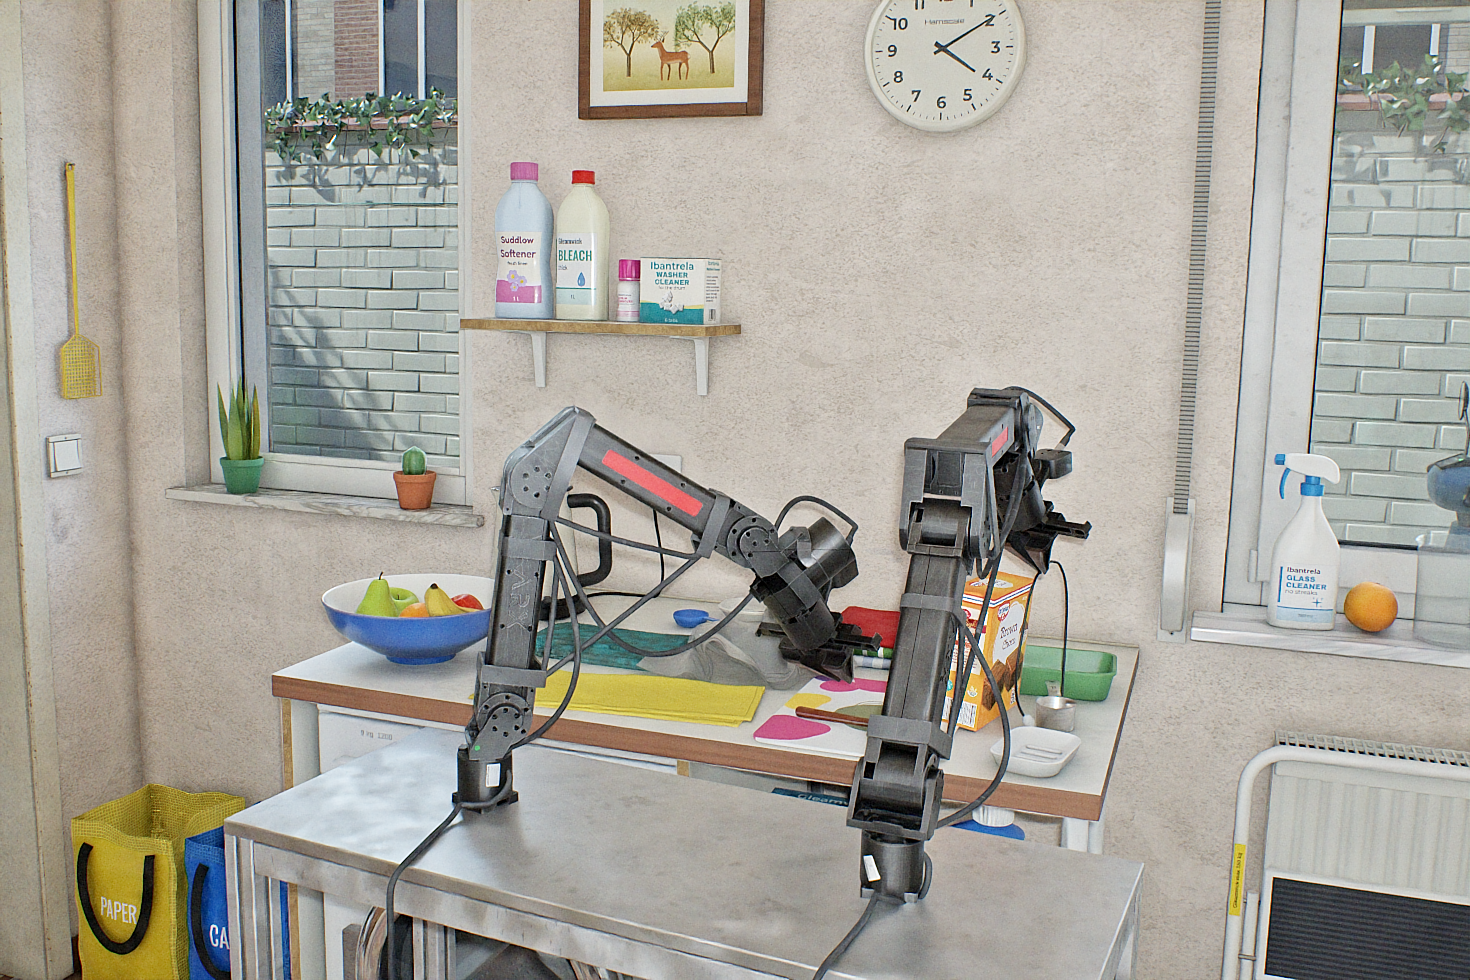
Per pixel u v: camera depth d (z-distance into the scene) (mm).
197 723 2873
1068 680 1864
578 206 2276
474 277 2495
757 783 1994
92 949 2683
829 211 2245
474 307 2503
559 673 1929
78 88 2649
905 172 2192
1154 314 2087
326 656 2008
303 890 1987
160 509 2831
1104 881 1314
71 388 2691
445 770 1576
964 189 2163
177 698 2884
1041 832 2258
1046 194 2120
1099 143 2082
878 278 2231
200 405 2822
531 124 2413
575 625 1424
